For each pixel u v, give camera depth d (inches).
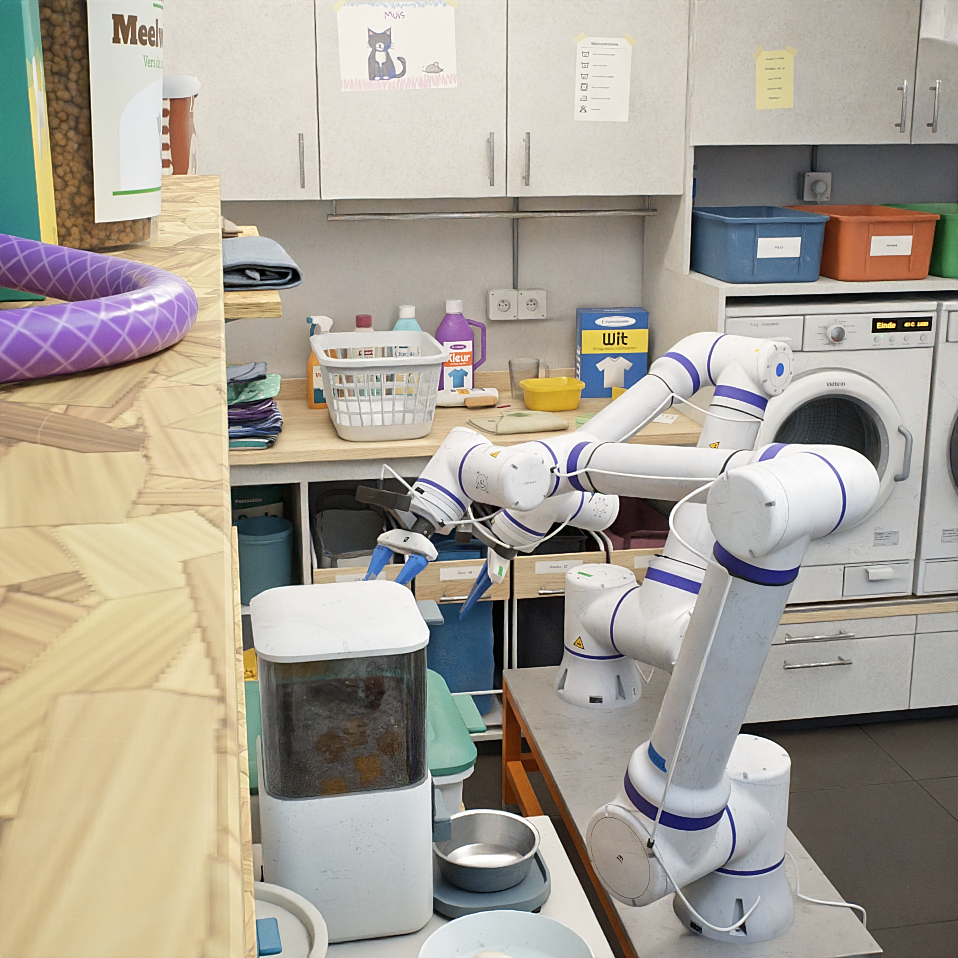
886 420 140.53
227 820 4.78
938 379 142.11
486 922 53.26
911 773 141.80
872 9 140.03
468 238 153.88
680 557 112.72
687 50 139.11
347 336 145.54
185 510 8.49
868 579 147.08
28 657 6.21
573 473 86.21
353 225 151.09
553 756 109.27
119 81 23.10
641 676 124.68
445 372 150.74
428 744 67.14
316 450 130.99
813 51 140.00
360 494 89.37
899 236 137.35
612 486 85.61
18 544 7.83
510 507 86.22
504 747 127.19
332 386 132.41
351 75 133.52
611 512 103.85
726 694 73.60
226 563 7.52
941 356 141.49
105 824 4.75
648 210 148.11
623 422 111.55
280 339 152.82
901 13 140.71
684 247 143.71
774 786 83.27
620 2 136.61
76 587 7.12
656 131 140.67
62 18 22.14
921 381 142.15
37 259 16.64
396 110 135.21
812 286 136.43
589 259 157.15
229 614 6.79
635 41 137.85
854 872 123.41
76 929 4.14
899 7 140.51
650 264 155.28
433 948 51.71
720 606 70.69
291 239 150.21
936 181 162.69
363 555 138.32
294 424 141.56
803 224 135.39
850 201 161.30
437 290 154.74
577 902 58.10
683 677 74.64
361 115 134.70
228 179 133.89
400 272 153.42
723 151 156.83
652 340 155.95
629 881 79.49
